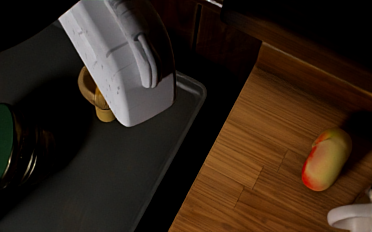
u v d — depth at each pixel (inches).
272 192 31.10
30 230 32.43
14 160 29.82
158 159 34.00
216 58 36.36
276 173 31.43
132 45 13.39
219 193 30.96
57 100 34.85
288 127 32.27
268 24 15.03
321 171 29.16
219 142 31.83
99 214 32.86
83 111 34.71
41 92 34.96
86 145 34.07
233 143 31.85
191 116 34.08
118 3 13.11
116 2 13.13
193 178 56.12
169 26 35.84
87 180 33.43
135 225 31.96
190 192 30.92
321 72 30.87
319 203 31.02
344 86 30.95
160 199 45.61
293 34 14.94
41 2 8.19
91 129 34.38
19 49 35.77
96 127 34.44
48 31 36.22
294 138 32.09
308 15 15.10
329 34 14.96
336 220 28.35
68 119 34.51
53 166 31.93
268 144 31.92
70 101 34.87
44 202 32.94
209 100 41.40
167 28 36.13
